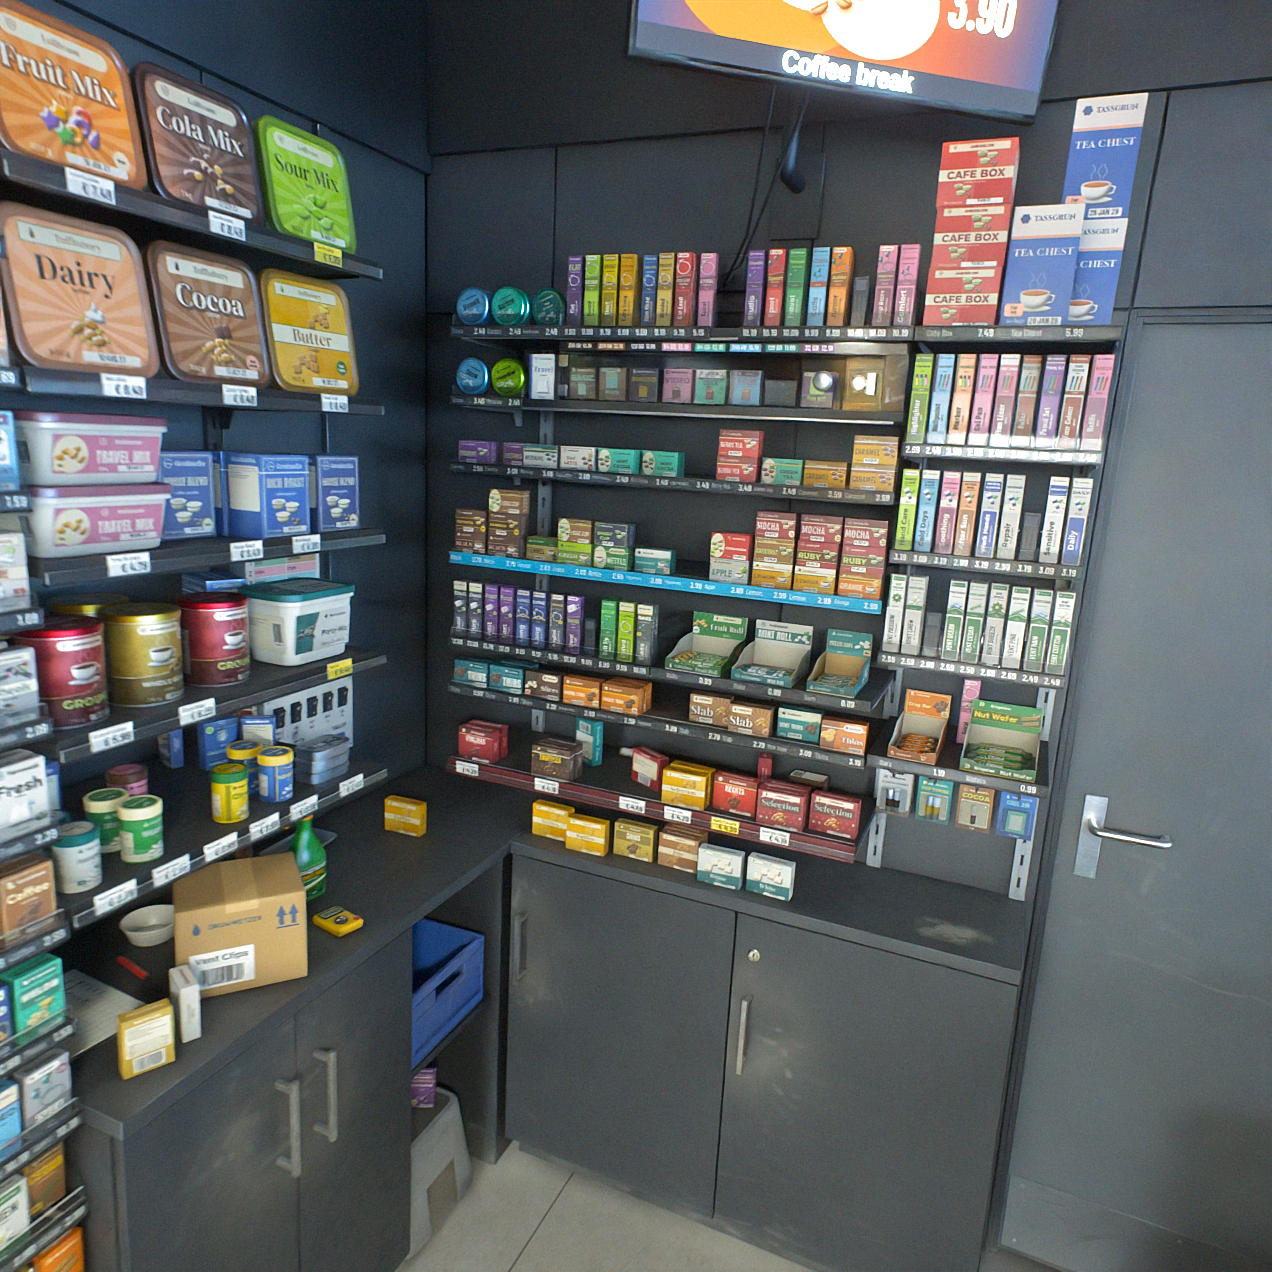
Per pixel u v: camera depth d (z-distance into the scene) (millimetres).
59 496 1110
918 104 1508
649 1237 2088
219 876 1533
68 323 1106
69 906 1184
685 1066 1986
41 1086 1181
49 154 1058
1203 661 1739
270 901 1474
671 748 2201
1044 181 1691
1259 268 1589
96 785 1562
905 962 1745
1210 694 1744
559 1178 2236
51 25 1065
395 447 2219
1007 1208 2084
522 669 1989
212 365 1291
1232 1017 1830
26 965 1161
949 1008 1727
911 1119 1797
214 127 1266
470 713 2421
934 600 1896
